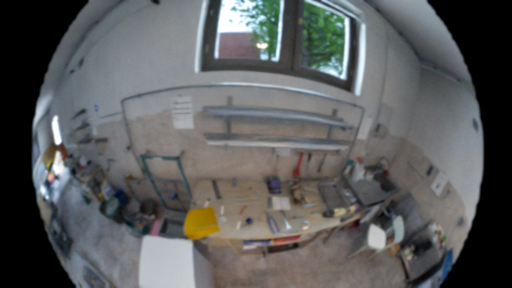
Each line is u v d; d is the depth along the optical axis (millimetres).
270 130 1220
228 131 1174
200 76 910
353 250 1263
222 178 1473
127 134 1051
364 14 505
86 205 875
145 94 824
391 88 976
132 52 608
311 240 1295
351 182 1370
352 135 1314
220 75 929
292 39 901
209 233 863
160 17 499
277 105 1104
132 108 920
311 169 1515
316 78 1114
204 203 1107
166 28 594
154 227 1349
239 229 935
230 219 1006
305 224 981
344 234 1546
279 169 1467
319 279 995
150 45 641
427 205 705
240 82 978
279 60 1003
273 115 930
